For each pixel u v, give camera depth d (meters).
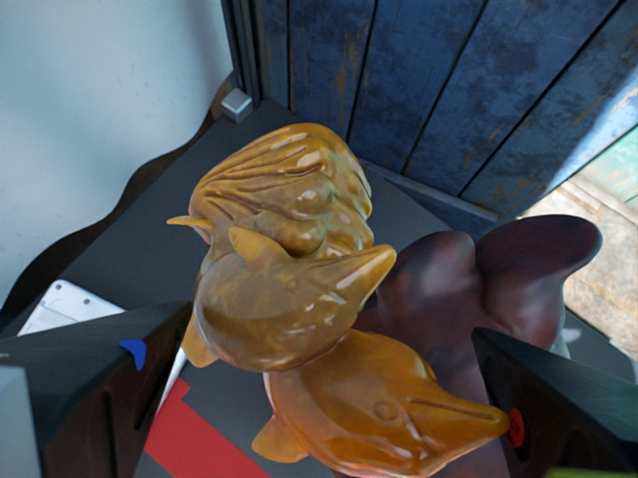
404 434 0.085
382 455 0.087
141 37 0.279
